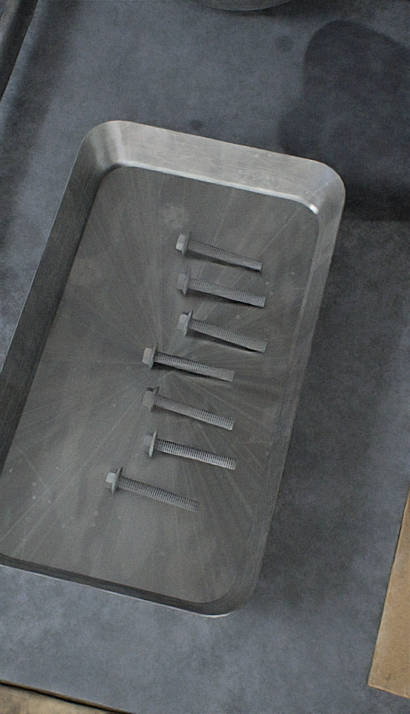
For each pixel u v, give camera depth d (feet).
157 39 2.142
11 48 2.033
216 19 2.164
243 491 1.724
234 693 1.648
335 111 2.078
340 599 1.706
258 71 2.114
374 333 1.891
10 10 2.061
